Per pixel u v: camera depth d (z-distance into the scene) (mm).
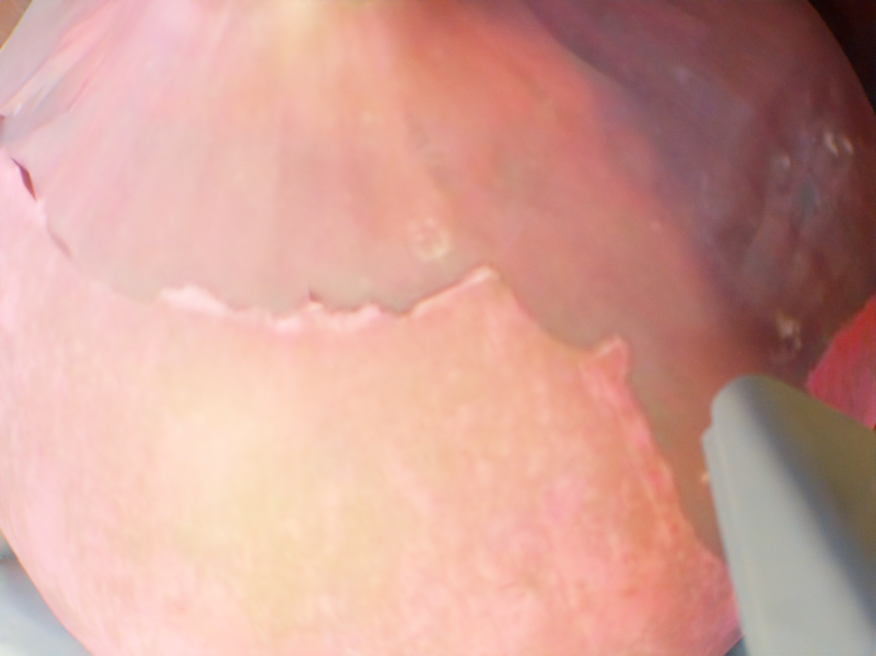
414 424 131
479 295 130
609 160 133
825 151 147
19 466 143
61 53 141
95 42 138
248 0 130
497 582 136
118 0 137
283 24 129
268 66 130
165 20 133
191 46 132
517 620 139
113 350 135
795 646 65
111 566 141
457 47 131
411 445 132
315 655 140
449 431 132
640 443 136
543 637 140
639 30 137
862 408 152
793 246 142
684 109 137
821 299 144
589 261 132
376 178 130
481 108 131
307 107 130
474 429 132
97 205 135
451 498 133
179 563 138
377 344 130
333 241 130
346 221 130
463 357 131
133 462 136
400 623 138
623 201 133
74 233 136
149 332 133
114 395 135
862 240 149
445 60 131
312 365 131
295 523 134
